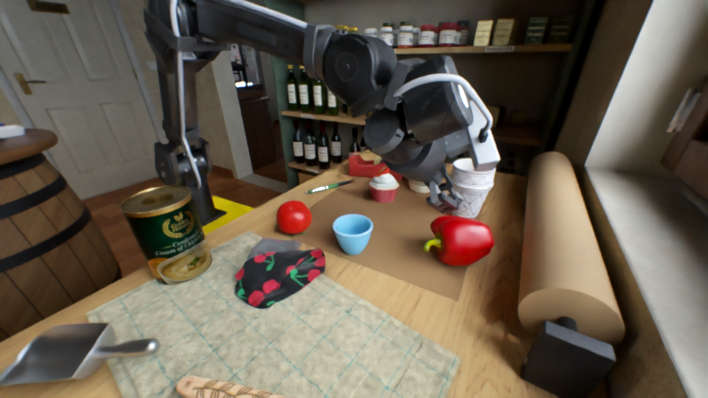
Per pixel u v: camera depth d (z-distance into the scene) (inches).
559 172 19.99
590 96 27.58
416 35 49.88
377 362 11.10
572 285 10.01
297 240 18.95
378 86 10.64
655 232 13.58
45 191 35.66
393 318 12.99
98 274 41.92
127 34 97.24
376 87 10.47
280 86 66.11
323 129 65.95
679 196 17.13
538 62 47.40
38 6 79.21
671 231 13.65
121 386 10.33
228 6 11.54
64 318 13.28
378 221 21.14
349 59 10.31
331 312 13.32
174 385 10.35
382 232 19.78
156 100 110.22
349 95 10.94
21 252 32.92
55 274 36.14
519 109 51.66
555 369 9.63
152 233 13.32
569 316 10.28
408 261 16.91
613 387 10.26
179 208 13.71
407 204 23.63
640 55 18.21
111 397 10.14
